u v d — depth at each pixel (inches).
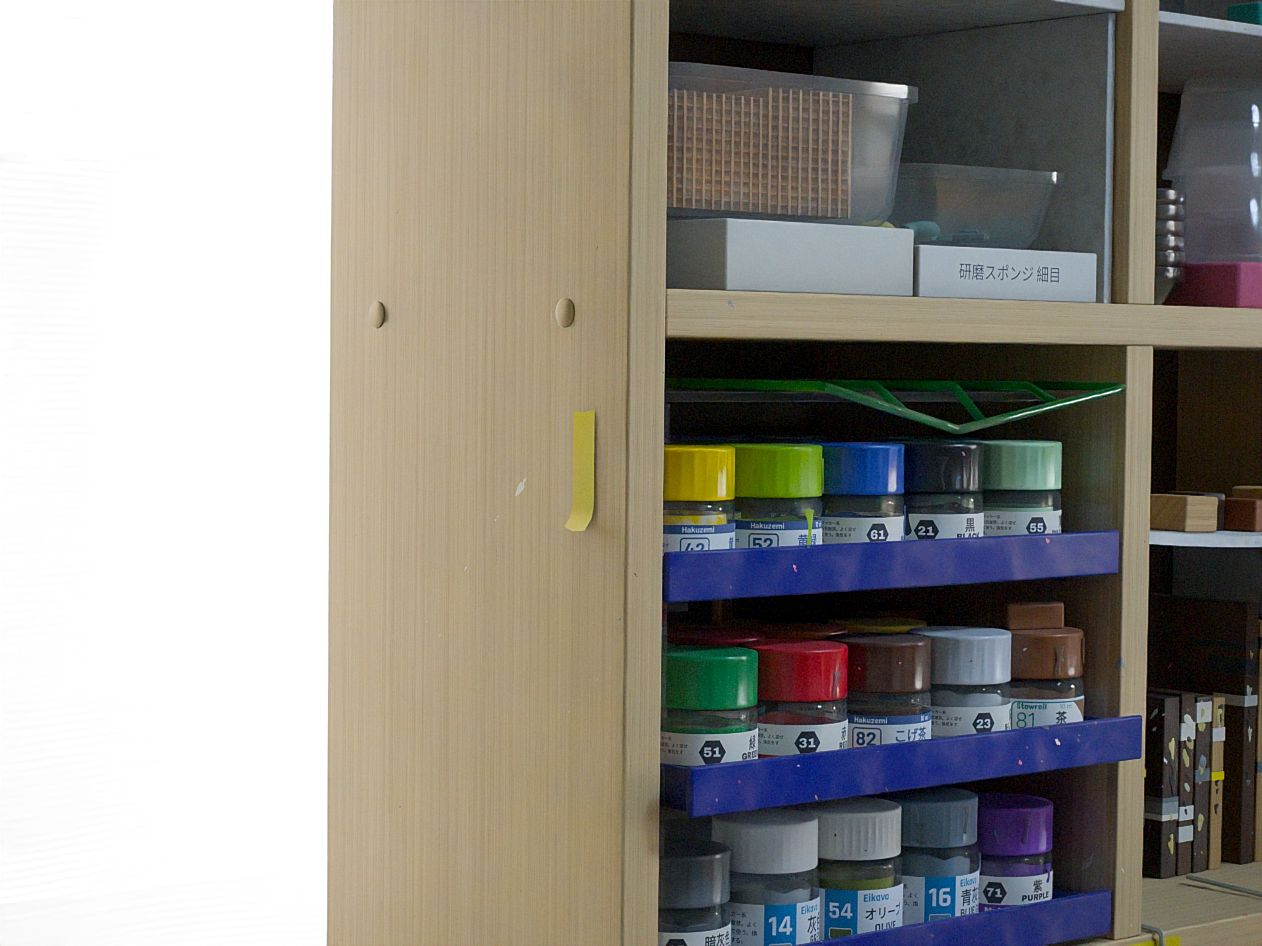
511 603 31.65
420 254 33.03
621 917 30.10
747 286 31.31
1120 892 35.51
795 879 33.23
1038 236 36.08
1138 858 35.71
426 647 33.08
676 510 32.34
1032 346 36.47
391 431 33.61
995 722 33.65
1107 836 35.55
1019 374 36.67
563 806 30.91
